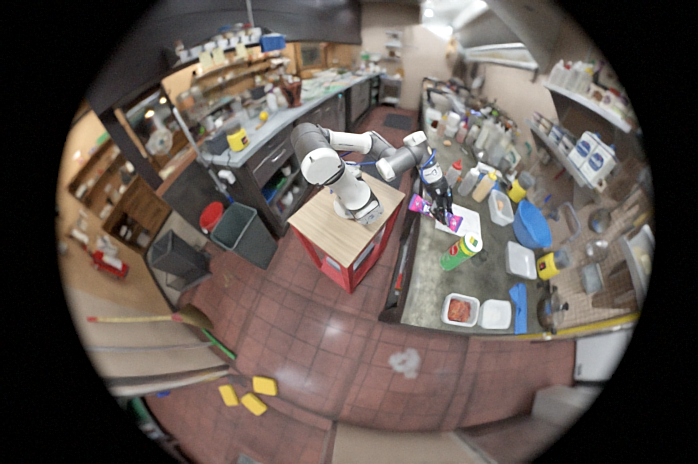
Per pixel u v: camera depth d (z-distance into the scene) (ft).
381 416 2.067
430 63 7.423
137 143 2.792
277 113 3.493
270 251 4.243
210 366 1.964
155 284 3.051
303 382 2.601
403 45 6.875
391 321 2.191
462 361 2.739
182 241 3.081
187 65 1.251
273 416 1.855
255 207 3.620
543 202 1.837
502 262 1.750
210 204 3.441
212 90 5.807
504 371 2.212
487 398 1.839
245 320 3.357
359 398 2.409
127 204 2.594
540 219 1.849
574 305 0.769
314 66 9.887
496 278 1.633
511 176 2.760
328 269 3.832
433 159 1.303
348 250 1.972
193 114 4.929
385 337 3.342
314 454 1.216
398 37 6.453
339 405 2.276
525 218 2.136
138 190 3.073
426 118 4.238
